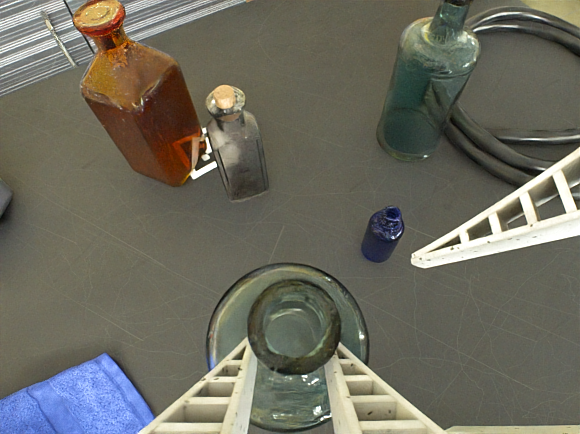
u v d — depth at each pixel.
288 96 0.489
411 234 0.391
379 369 0.330
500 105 0.475
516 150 0.440
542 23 0.531
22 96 0.504
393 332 0.345
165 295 0.366
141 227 0.402
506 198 0.129
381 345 0.339
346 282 0.368
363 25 0.556
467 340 0.339
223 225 0.401
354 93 0.489
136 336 0.348
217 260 0.382
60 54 0.683
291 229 0.397
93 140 0.462
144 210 0.412
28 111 0.490
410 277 0.369
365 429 0.081
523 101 0.477
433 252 0.144
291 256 0.383
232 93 0.297
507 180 0.411
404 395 0.319
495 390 0.319
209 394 0.104
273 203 0.413
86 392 0.315
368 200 0.412
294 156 0.443
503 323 0.346
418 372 0.328
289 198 0.415
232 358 0.120
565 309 0.350
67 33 0.662
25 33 0.625
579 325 0.342
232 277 0.373
